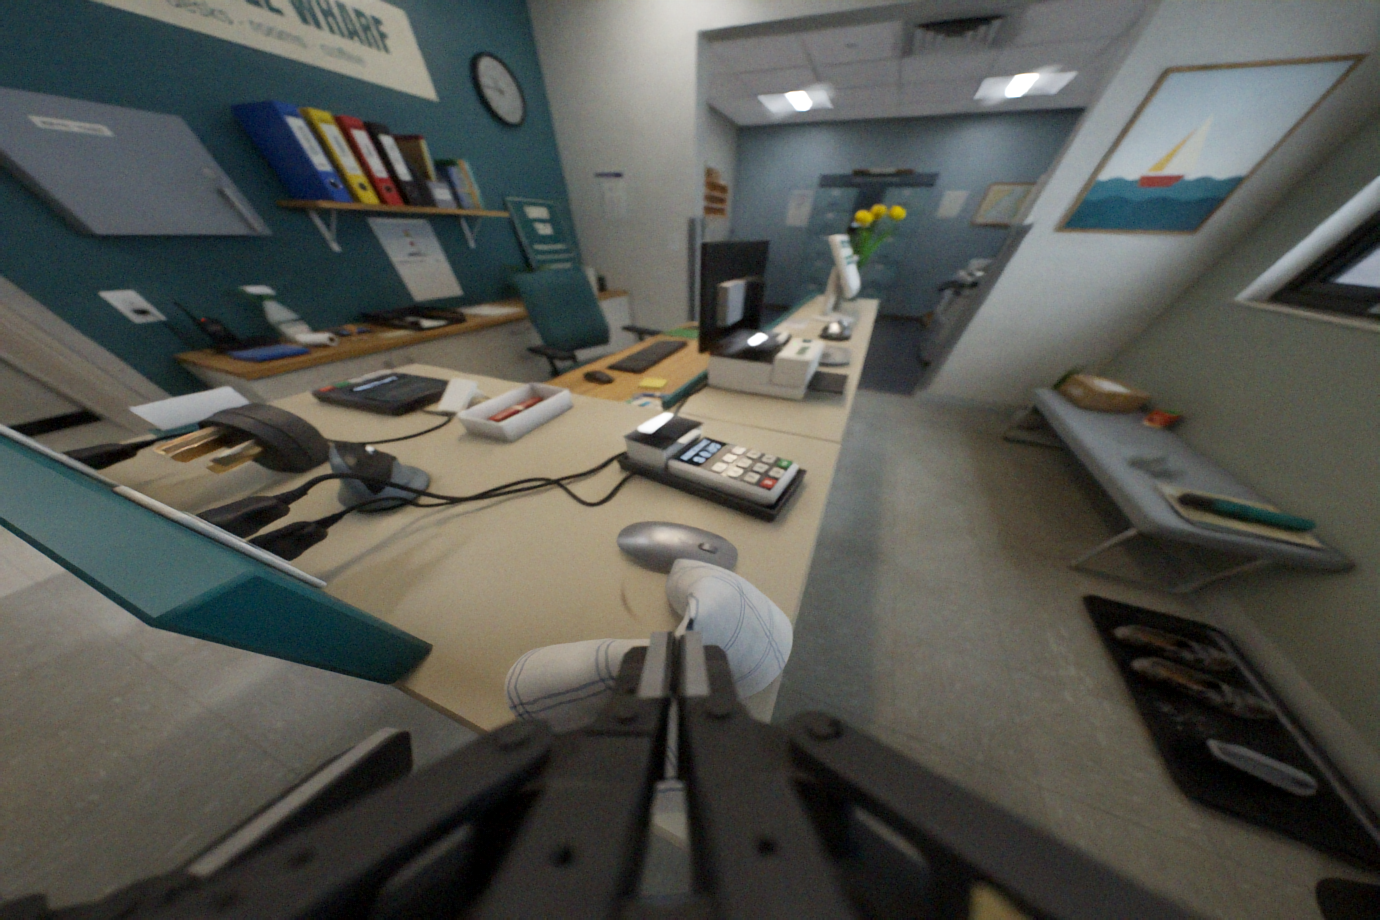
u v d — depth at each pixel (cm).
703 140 204.1
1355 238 124.6
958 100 316.2
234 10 110.3
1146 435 146.2
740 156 434.1
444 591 27.2
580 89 198.3
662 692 7.7
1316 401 110.7
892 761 5.7
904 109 343.4
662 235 239.5
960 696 93.7
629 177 221.3
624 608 26.4
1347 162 127.2
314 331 152.7
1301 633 95.6
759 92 312.7
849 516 152.2
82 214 96.2
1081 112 325.9
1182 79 133.2
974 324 213.9
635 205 231.8
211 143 115.2
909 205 379.0
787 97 337.5
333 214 136.1
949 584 123.8
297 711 86.8
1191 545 128.7
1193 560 125.9
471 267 201.6
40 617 105.1
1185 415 149.1
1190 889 66.7
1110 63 242.6
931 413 243.1
